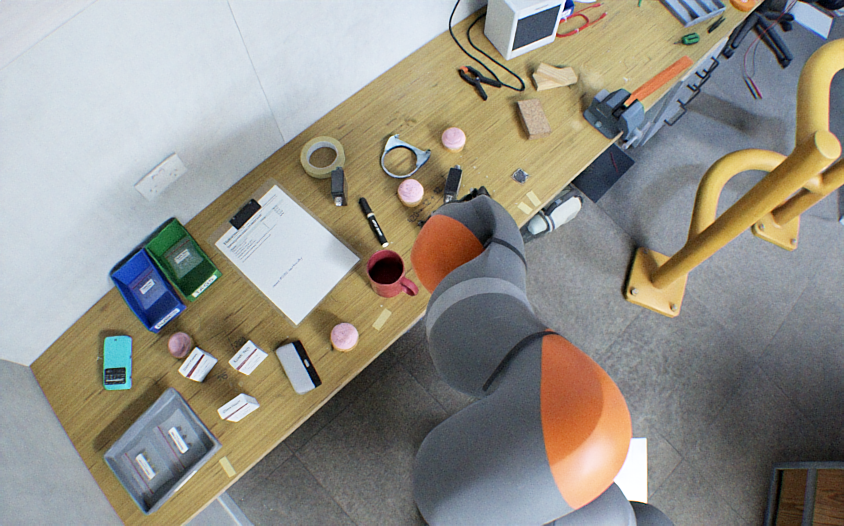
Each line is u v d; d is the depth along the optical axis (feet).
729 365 6.358
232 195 4.298
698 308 6.612
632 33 5.011
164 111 3.185
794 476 5.659
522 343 1.763
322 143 4.415
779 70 8.091
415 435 6.034
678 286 6.596
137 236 3.843
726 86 7.886
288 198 4.283
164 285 3.777
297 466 5.870
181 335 3.730
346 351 3.892
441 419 6.103
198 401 3.727
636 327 6.516
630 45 4.952
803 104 3.719
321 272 4.079
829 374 6.314
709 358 6.389
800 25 8.535
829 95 7.973
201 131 3.594
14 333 3.389
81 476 3.362
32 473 2.868
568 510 1.491
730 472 5.893
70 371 3.750
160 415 3.664
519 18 4.295
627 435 1.510
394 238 4.198
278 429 3.684
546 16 4.459
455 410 6.142
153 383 3.755
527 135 4.489
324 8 3.579
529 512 1.450
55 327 3.739
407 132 4.526
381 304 4.018
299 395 3.772
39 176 2.720
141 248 3.981
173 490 3.375
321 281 4.055
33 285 3.253
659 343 6.449
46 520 2.672
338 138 4.495
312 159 4.422
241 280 4.053
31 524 2.540
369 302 4.021
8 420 3.019
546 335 1.785
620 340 6.457
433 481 1.535
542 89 4.711
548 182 4.395
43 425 3.374
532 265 6.764
